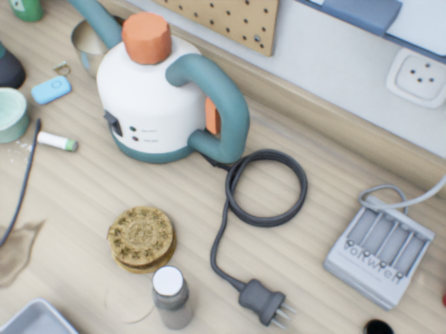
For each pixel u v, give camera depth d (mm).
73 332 395
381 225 484
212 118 457
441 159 495
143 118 467
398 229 482
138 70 456
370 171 544
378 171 544
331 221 504
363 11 244
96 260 471
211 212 507
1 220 495
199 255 477
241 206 512
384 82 476
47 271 463
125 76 459
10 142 557
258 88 584
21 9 668
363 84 495
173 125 486
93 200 512
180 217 502
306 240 490
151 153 521
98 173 534
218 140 497
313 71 526
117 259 466
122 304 445
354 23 246
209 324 436
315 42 494
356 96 513
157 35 437
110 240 458
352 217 507
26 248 477
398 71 426
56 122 577
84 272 463
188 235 490
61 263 468
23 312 407
